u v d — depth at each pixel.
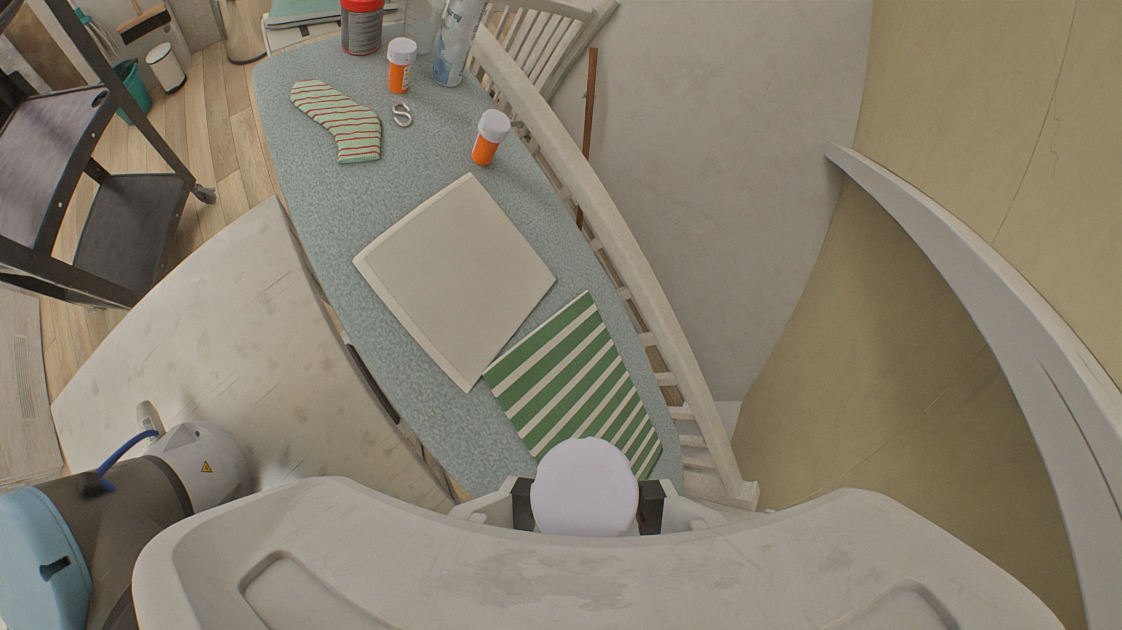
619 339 0.437
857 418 0.313
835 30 0.349
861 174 0.345
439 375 0.277
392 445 0.236
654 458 0.421
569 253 0.415
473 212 0.334
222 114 0.550
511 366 0.315
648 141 1.158
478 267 0.324
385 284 0.259
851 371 0.393
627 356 0.439
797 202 0.803
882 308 0.316
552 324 0.359
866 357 0.343
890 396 0.230
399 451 0.238
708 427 0.513
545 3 0.684
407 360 0.261
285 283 0.200
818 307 0.718
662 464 0.440
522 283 0.354
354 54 0.263
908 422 0.168
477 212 0.337
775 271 1.022
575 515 0.080
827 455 0.373
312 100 0.221
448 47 0.286
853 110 0.454
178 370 0.104
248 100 0.643
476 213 0.336
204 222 0.526
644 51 0.899
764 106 0.710
